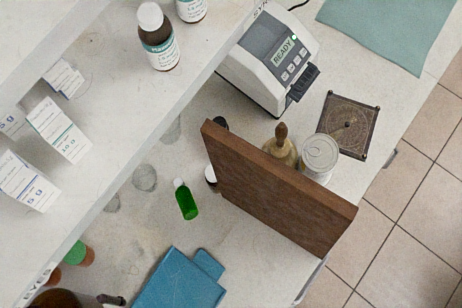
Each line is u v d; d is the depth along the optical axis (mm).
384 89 1005
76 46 670
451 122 1915
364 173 948
